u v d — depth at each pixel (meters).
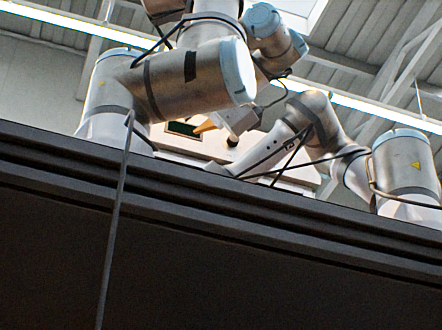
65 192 0.811
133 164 0.844
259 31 1.284
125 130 0.897
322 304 1.054
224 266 0.988
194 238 0.865
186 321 1.110
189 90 0.932
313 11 7.863
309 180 2.308
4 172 0.792
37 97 7.579
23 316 1.130
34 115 7.426
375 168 1.093
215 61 0.919
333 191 9.281
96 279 1.031
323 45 7.978
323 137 1.271
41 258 0.998
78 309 1.101
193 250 0.963
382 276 0.913
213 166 1.241
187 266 0.993
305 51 1.388
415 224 0.934
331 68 8.224
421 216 0.972
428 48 6.968
